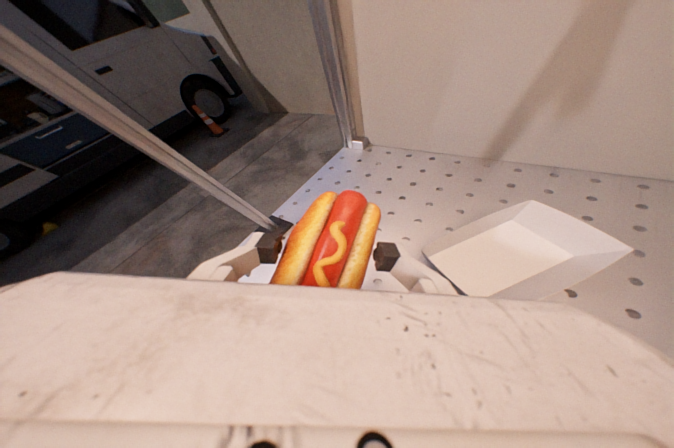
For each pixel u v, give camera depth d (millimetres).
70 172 2045
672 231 238
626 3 171
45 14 1564
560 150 300
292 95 2424
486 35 226
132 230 1884
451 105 312
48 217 2438
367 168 429
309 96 2318
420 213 331
